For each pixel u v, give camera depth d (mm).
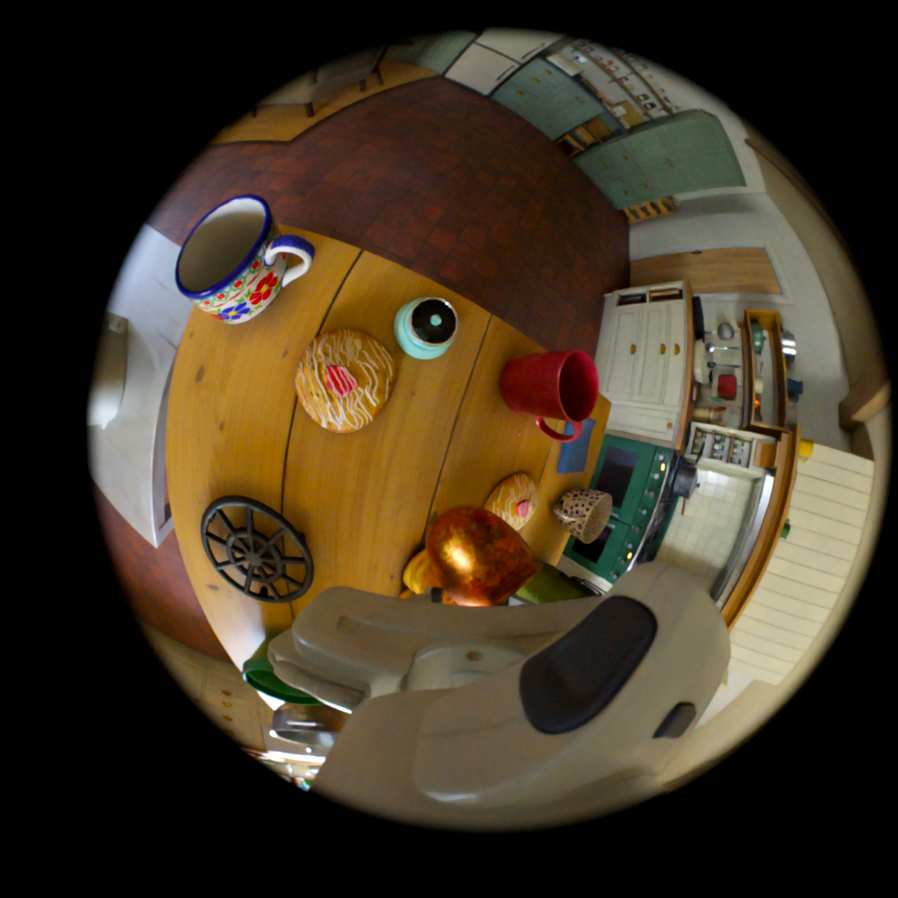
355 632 71
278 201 396
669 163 754
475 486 296
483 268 1163
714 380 1341
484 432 289
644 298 1643
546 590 304
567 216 1469
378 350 189
